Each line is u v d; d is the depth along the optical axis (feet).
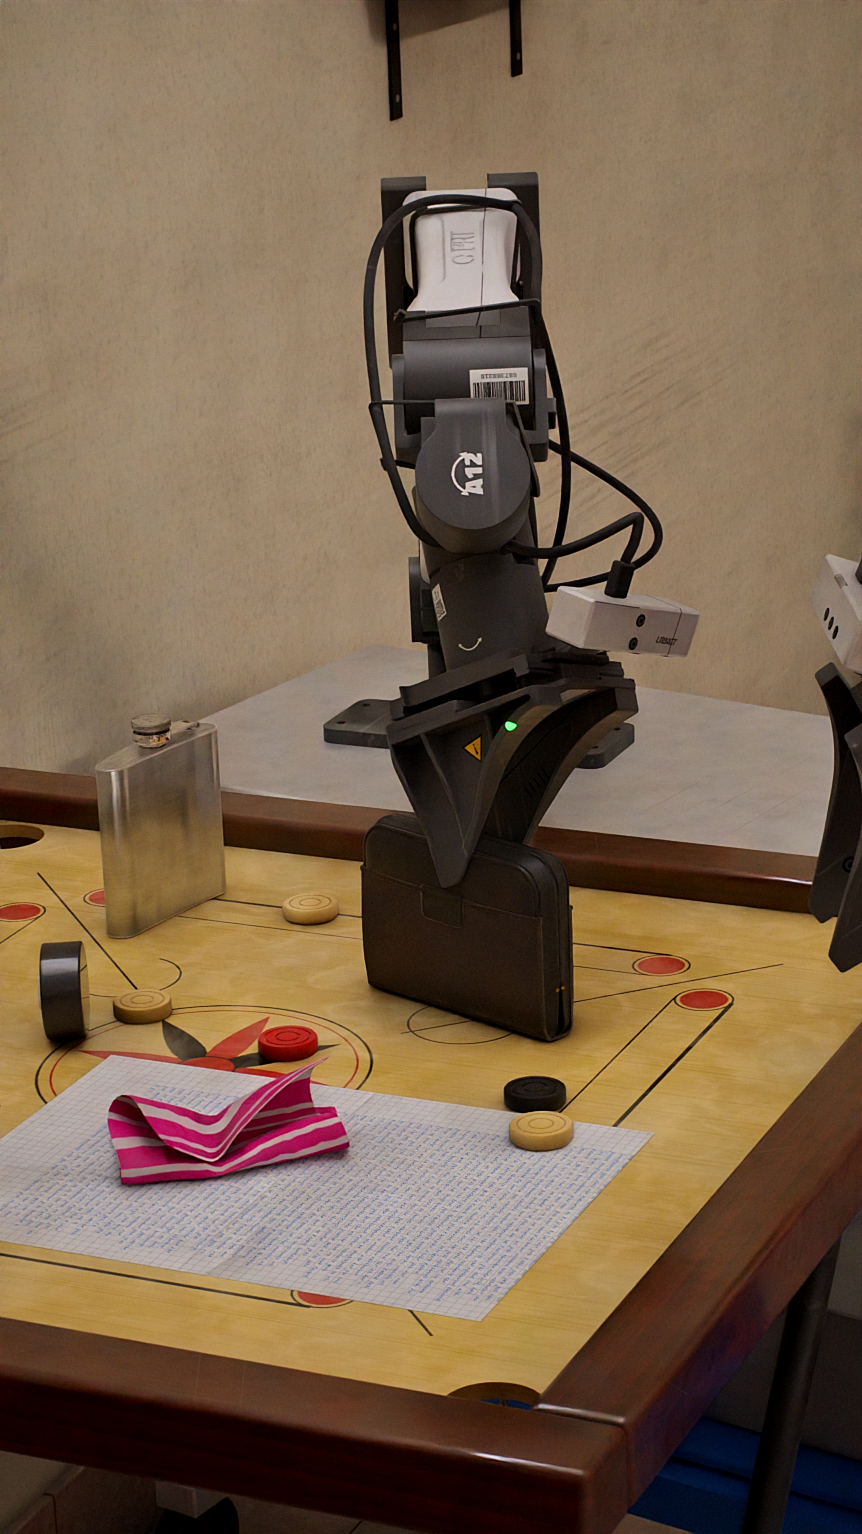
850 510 13.270
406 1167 5.771
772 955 6.573
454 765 6.216
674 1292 5.192
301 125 9.004
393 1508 4.849
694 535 11.809
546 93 10.376
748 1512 6.264
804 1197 5.475
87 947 6.735
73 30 7.968
